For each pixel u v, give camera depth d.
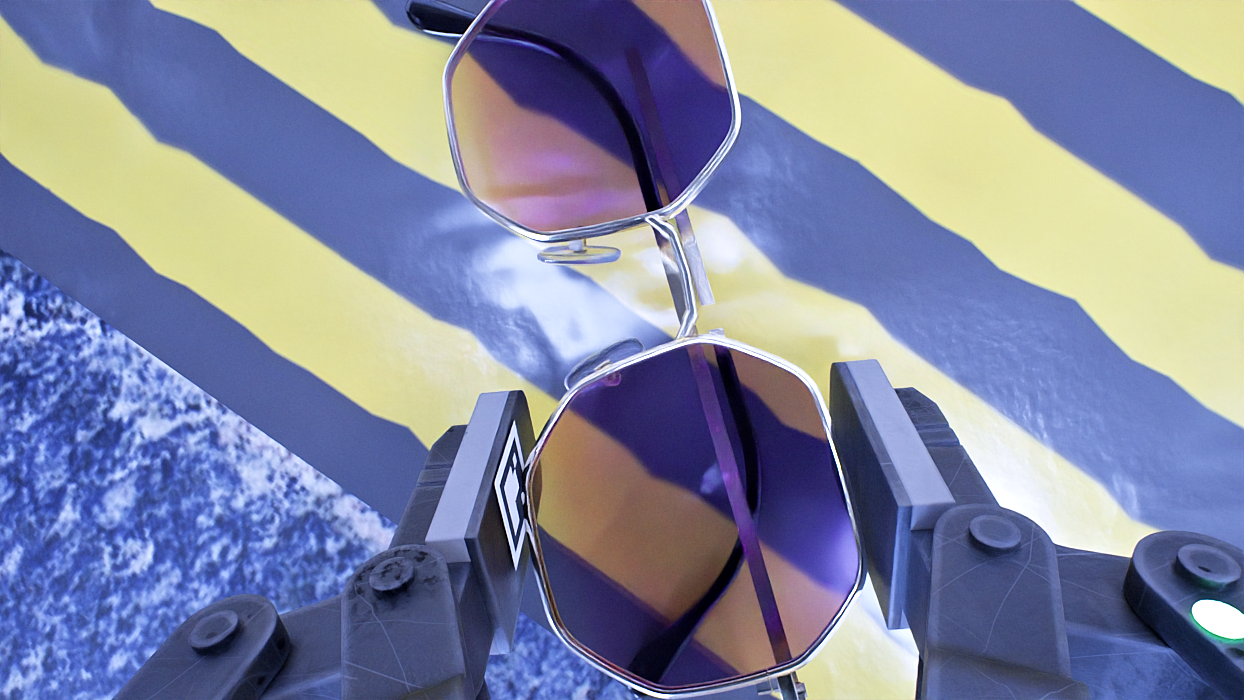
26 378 0.149
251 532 0.146
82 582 0.149
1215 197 0.127
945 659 0.062
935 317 0.131
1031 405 0.130
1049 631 0.068
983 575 0.075
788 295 0.132
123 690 0.074
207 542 0.146
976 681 0.059
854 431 0.106
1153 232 0.128
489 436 0.108
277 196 0.143
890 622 0.096
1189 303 0.128
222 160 0.144
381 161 0.141
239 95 0.143
